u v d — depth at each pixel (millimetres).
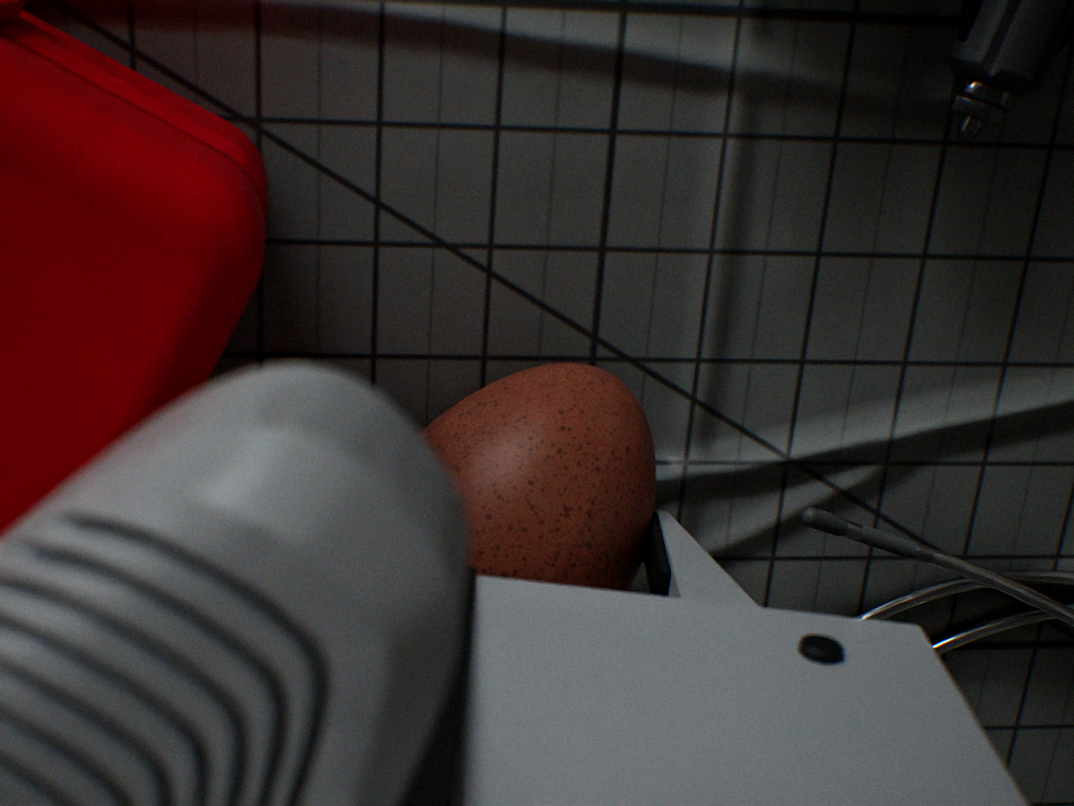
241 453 82
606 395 272
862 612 340
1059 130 298
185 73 273
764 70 286
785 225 300
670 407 313
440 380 305
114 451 96
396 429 94
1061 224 307
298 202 286
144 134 204
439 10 274
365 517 83
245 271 208
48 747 87
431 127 283
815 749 162
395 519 84
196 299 206
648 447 276
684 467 320
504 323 301
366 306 296
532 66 280
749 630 191
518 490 261
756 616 196
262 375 94
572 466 263
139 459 85
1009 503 334
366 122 281
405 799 136
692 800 149
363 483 83
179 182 202
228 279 207
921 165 298
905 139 295
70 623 84
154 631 83
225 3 269
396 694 86
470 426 270
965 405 322
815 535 331
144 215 200
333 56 275
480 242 293
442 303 298
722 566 331
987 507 333
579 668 176
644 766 155
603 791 149
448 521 92
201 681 86
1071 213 306
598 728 162
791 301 307
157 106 236
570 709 165
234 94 276
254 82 275
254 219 209
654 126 288
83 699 85
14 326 205
